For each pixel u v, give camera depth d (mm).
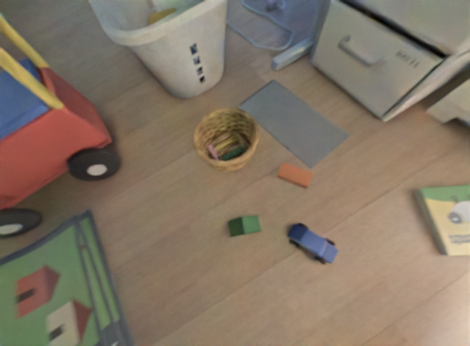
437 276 333
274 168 455
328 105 492
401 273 343
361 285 346
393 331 317
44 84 427
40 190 553
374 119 457
